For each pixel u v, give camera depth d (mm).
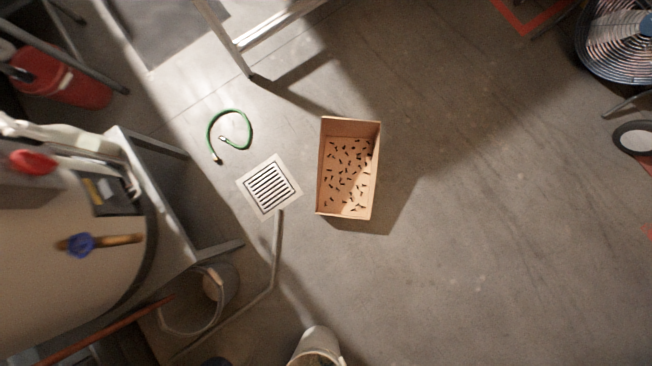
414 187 1174
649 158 1147
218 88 1276
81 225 561
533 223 1134
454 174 1175
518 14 1271
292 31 1303
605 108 1192
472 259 1122
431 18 1285
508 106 1210
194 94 1275
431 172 1180
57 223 515
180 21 1326
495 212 1146
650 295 1077
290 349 1099
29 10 1375
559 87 1213
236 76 1282
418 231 1146
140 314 688
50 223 503
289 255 1152
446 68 1246
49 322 533
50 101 1297
